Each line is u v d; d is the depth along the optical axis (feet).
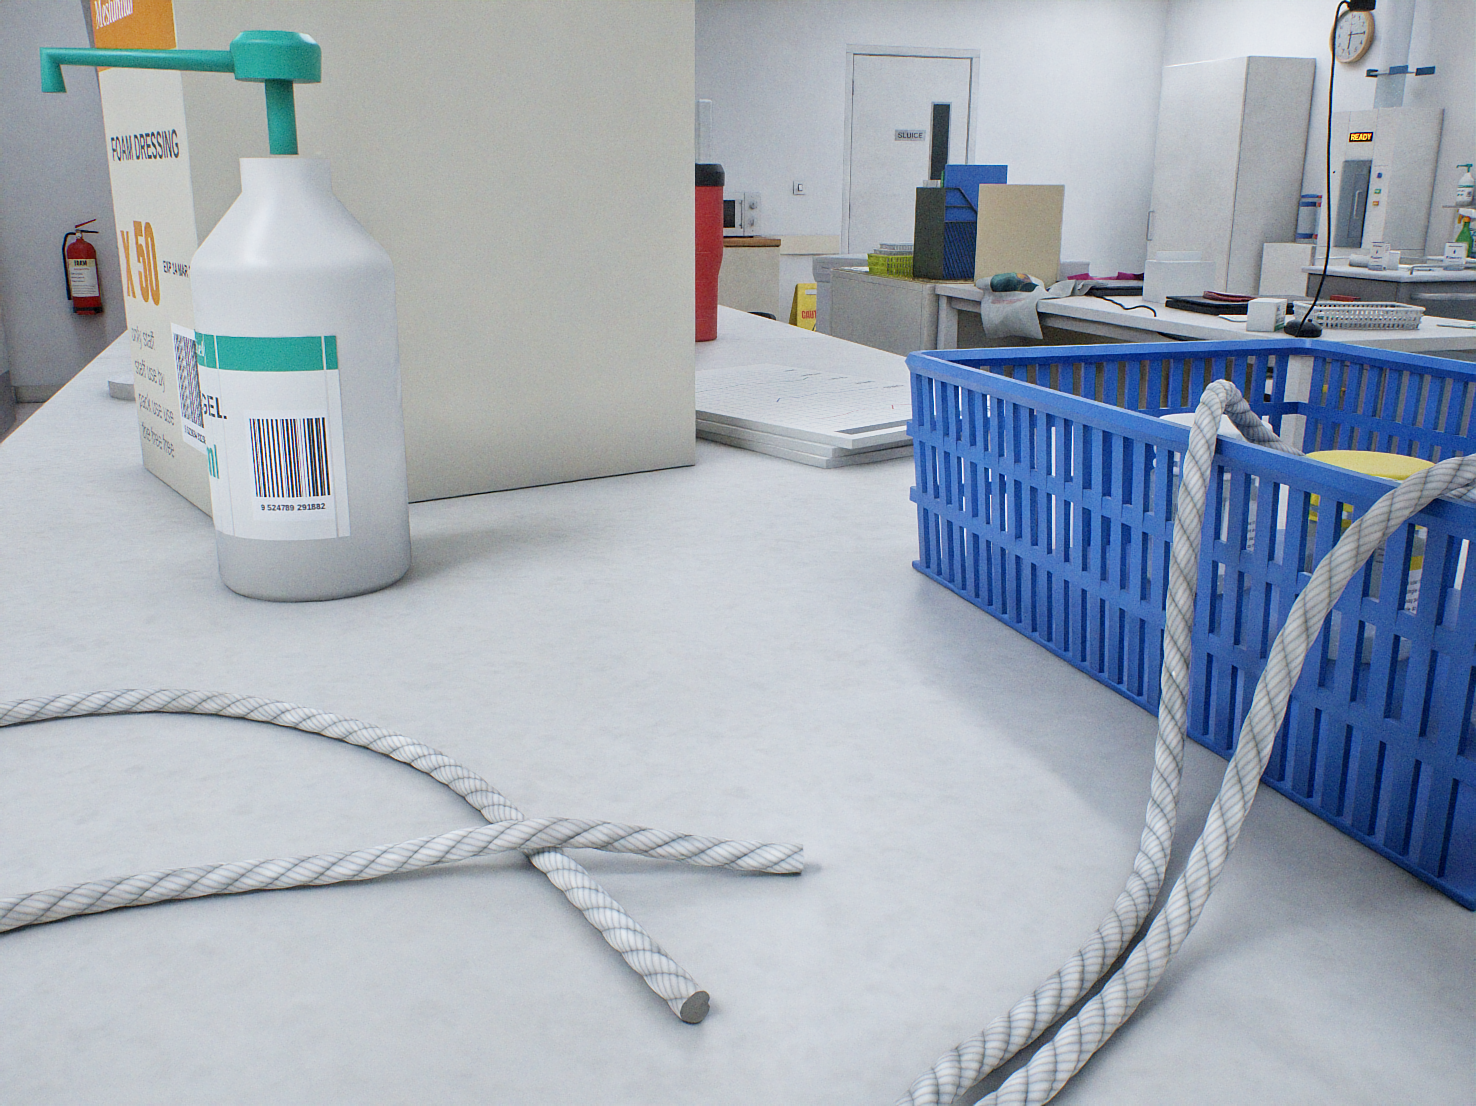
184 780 1.159
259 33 1.545
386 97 2.002
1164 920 0.874
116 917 0.942
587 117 2.198
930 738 1.257
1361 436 1.850
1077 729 1.280
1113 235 30.764
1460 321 10.327
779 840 1.059
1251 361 9.710
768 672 1.425
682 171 2.324
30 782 1.153
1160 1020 0.833
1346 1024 0.830
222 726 1.275
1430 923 0.945
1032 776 1.177
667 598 1.679
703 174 4.288
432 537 1.962
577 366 2.288
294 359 1.570
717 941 0.917
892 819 1.096
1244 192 25.802
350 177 1.997
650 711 1.318
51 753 1.212
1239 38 27.576
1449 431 1.709
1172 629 1.105
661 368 2.387
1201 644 1.223
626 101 2.232
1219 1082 0.775
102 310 24.328
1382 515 0.915
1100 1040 0.794
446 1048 0.801
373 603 1.652
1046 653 1.489
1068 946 0.914
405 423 2.132
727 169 27.601
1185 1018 0.835
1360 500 0.999
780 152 27.856
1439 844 0.982
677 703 1.338
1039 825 1.087
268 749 1.223
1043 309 12.187
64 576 1.757
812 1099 0.759
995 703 1.344
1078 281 13.385
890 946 0.912
